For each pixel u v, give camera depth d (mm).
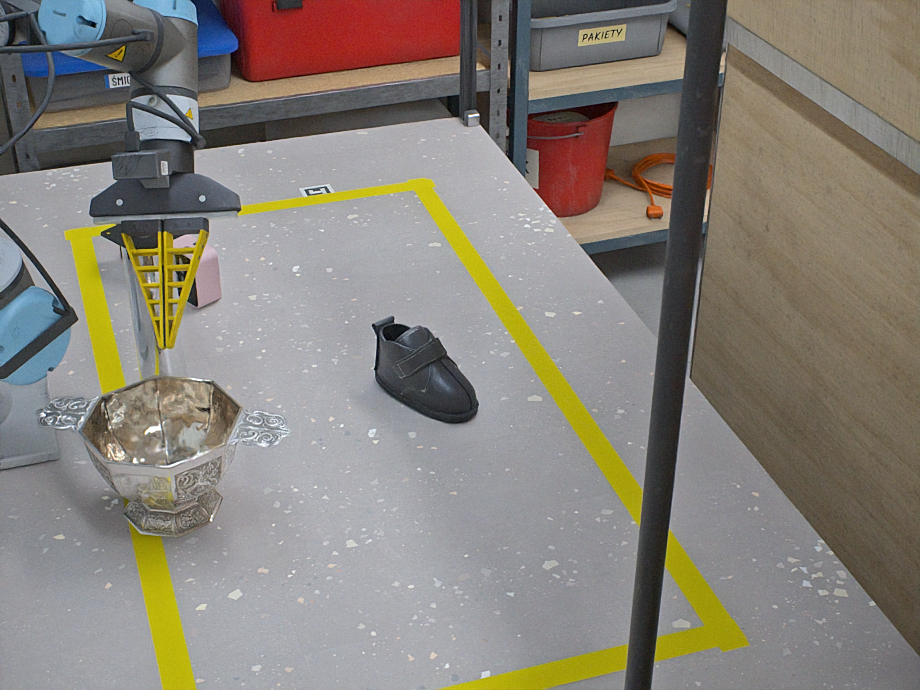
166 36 1295
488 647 1179
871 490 1556
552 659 1168
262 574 1253
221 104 2673
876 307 1483
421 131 2049
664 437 821
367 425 1442
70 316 1287
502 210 1842
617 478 1370
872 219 1461
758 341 1734
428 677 1150
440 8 2812
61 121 2602
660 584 886
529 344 1571
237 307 1635
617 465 1388
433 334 1588
